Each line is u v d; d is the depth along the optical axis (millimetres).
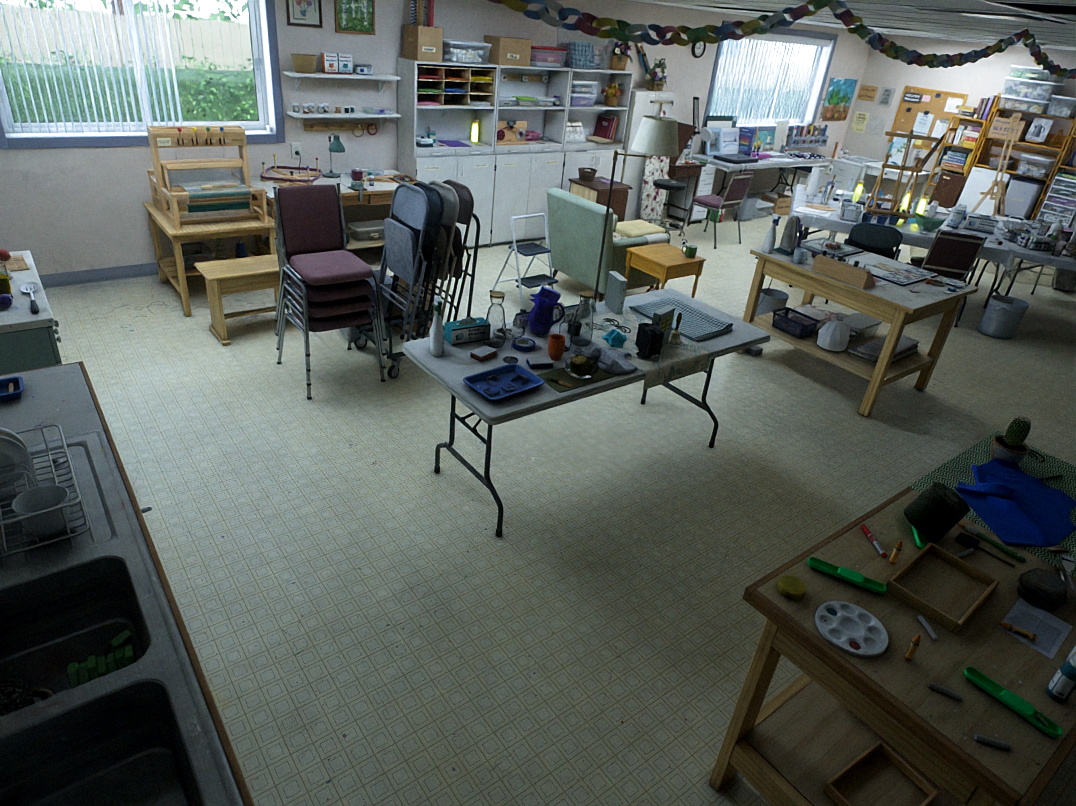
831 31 9324
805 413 4527
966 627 1778
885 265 4830
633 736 2367
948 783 1565
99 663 1551
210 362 4374
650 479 3708
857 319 5054
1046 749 1483
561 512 3392
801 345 4829
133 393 3971
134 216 5280
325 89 5718
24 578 1562
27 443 1998
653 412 4348
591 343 3402
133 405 3863
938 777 1581
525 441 3918
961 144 9110
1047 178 8463
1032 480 2414
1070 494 2377
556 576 3003
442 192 4351
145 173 5200
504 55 6226
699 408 4451
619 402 4420
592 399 4421
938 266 6098
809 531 3445
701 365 3421
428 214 4294
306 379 4055
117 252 5317
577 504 3459
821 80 9679
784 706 2235
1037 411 4879
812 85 9682
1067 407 4982
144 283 5371
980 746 1475
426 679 2488
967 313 6597
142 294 5187
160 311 4958
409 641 2627
